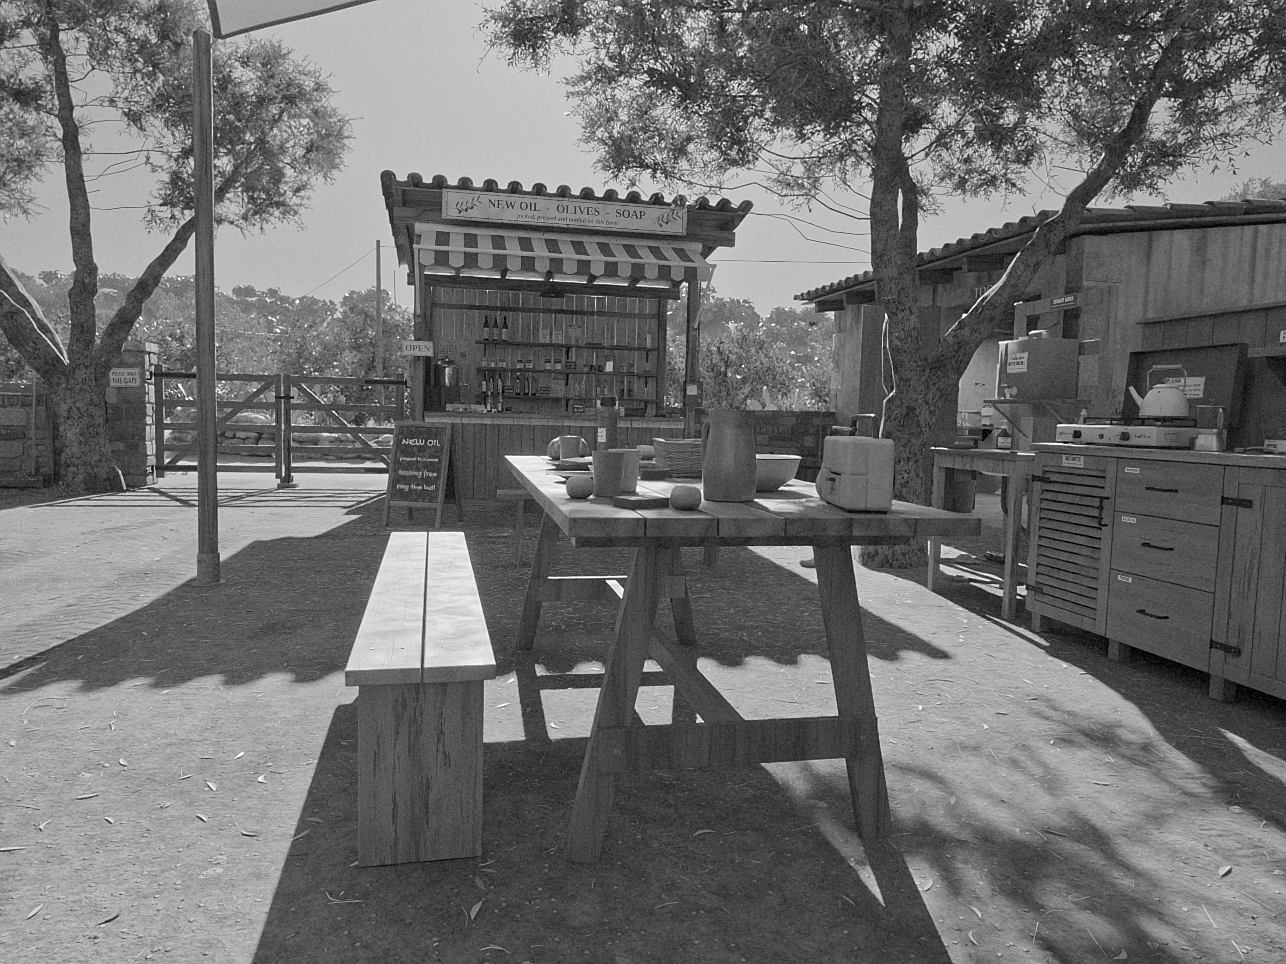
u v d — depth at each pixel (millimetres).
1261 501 2794
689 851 1852
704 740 1800
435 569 2619
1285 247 7140
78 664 3047
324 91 10290
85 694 2739
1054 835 1967
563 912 1614
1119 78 5137
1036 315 8767
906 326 5357
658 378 10494
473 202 7643
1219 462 2927
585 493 1835
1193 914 1662
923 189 6609
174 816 1948
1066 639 3780
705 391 42329
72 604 3938
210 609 3910
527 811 2018
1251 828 2030
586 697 2838
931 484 8824
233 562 5092
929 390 5714
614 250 7840
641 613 1773
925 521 1658
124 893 1635
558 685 2953
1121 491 3374
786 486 2333
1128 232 7069
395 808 1755
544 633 3646
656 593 1777
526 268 7386
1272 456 2746
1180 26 3881
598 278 10366
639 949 1508
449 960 1464
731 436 1845
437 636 1846
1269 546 2765
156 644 3325
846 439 1713
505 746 2404
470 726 1777
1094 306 6799
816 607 4292
